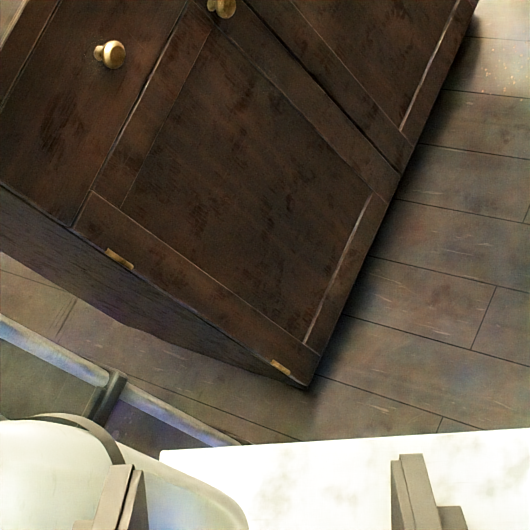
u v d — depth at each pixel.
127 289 1.576
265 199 1.586
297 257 1.672
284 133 1.590
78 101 1.279
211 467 0.950
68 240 1.390
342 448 0.890
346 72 1.664
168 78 1.383
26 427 0.505
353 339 1.869
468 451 0.831
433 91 1.863
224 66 1.465
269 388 1.917
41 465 0.490
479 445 0.828
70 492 0.490
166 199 1.431
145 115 1.365
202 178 1.476
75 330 2.237
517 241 1.785
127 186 1.366
